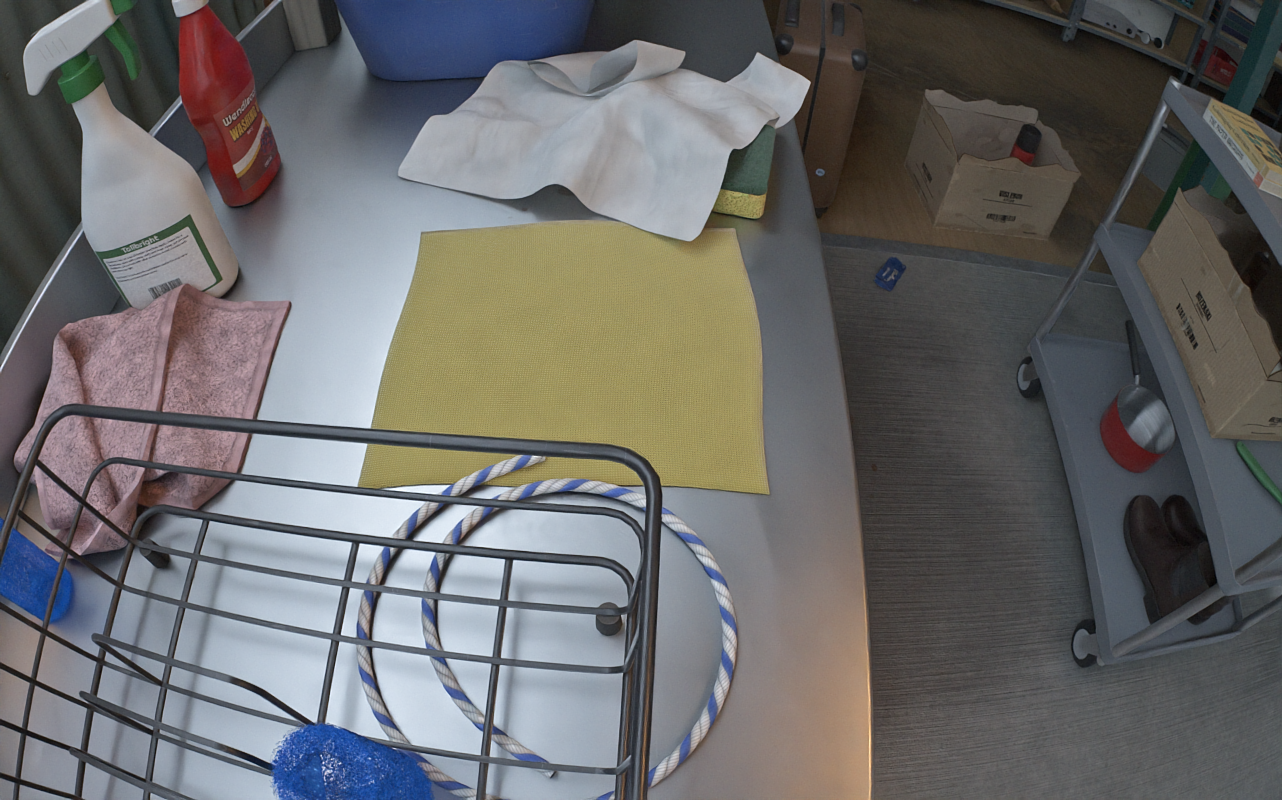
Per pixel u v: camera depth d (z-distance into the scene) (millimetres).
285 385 436
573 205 534
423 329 461
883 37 2544
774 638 346
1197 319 871
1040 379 1343
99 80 315
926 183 1831
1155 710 1026
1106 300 1684
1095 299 1683
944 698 1102
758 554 373
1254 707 973
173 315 424
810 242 513
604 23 730
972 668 1130
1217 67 2618
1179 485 1166
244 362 442
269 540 373
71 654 317
